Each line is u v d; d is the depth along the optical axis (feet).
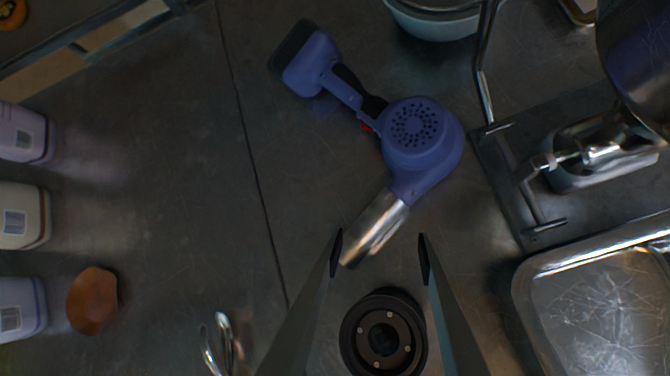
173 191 1.521
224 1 1.721
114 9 1.997
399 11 1.134
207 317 1.331
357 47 1.443
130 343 1.395
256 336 1.260
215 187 1.465
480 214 1.153
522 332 1.039
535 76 1.214
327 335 1.192
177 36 1.751
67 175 1.725
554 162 0.875
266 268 1.314
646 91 0.434
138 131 1.665
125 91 1.758
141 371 1.351
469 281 1.113
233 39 1.642
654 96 0.426
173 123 1.617
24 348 1.535
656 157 0.895
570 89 1.171
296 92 1.371
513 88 1.225
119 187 1.612
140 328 1.399
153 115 1.664
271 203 1.375
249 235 1.367
